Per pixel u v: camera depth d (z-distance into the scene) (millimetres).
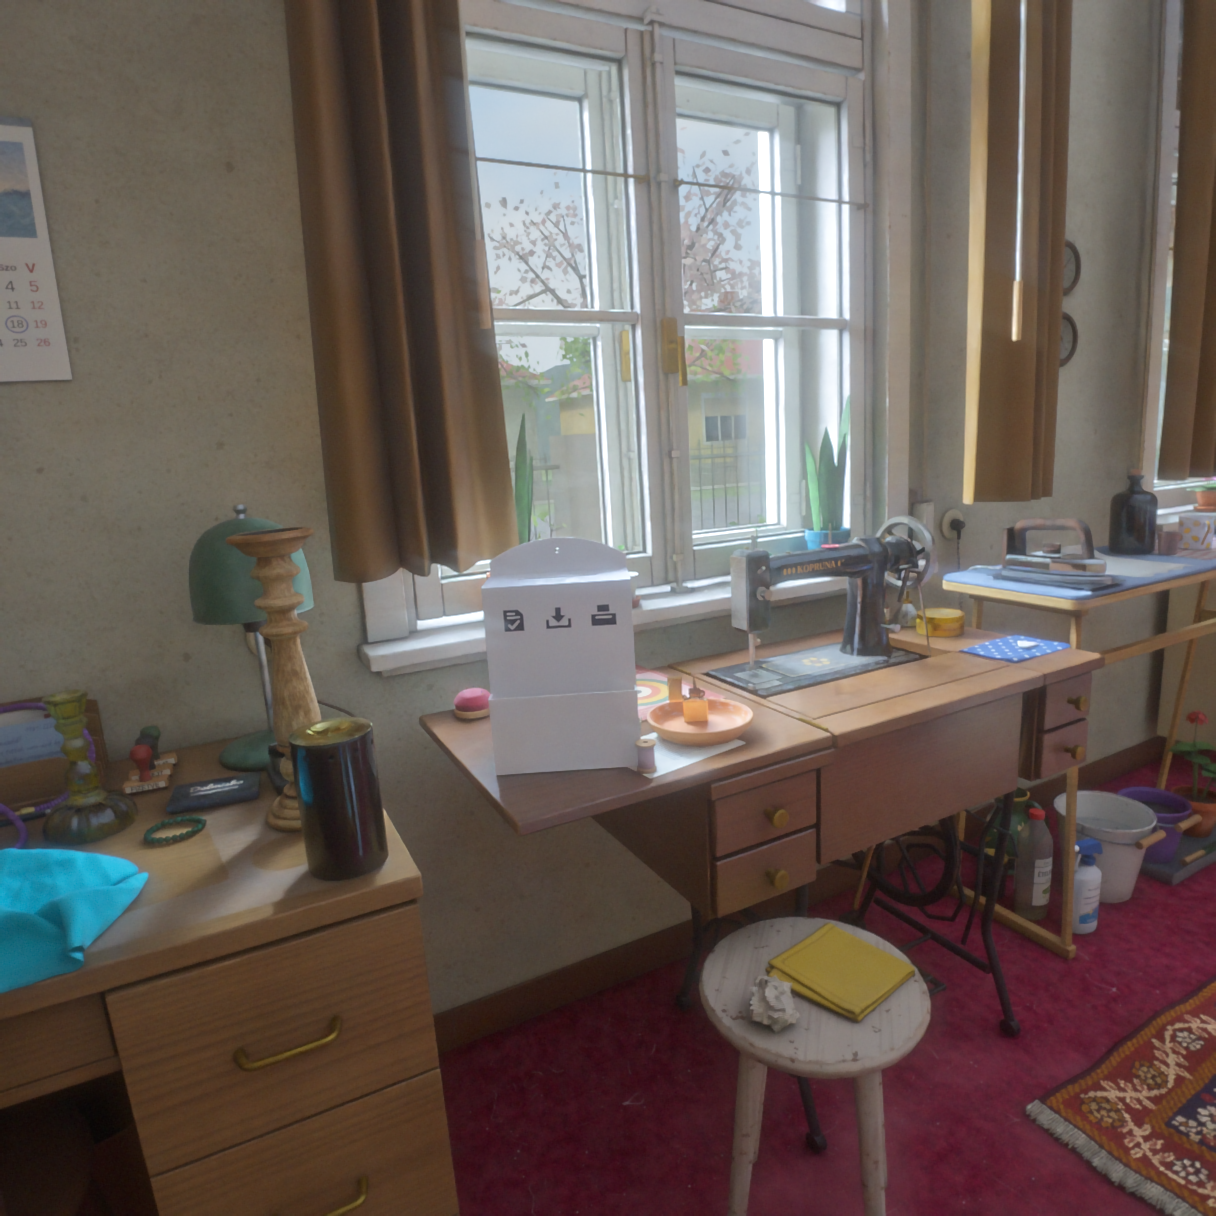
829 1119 1386
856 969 1098
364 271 1158
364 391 1119
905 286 1855
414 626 1478
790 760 1120
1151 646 2010
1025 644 1524
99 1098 1264
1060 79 1661
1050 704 1413
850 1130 1360
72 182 1107
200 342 1216
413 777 1489
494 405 1239
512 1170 1322
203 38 1153
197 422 1232
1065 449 2254
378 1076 856
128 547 1214
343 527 1139
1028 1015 1600
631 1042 1602
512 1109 1450
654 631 1691
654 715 1214
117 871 846
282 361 1275
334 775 814
